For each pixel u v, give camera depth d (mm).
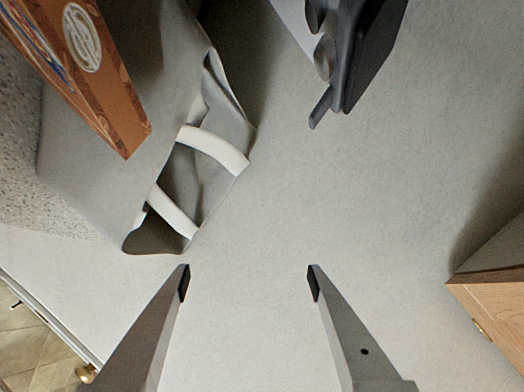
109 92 177
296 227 384
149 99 225
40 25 143
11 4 151
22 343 1649
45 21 144
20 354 1703
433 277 367
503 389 398
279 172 361
